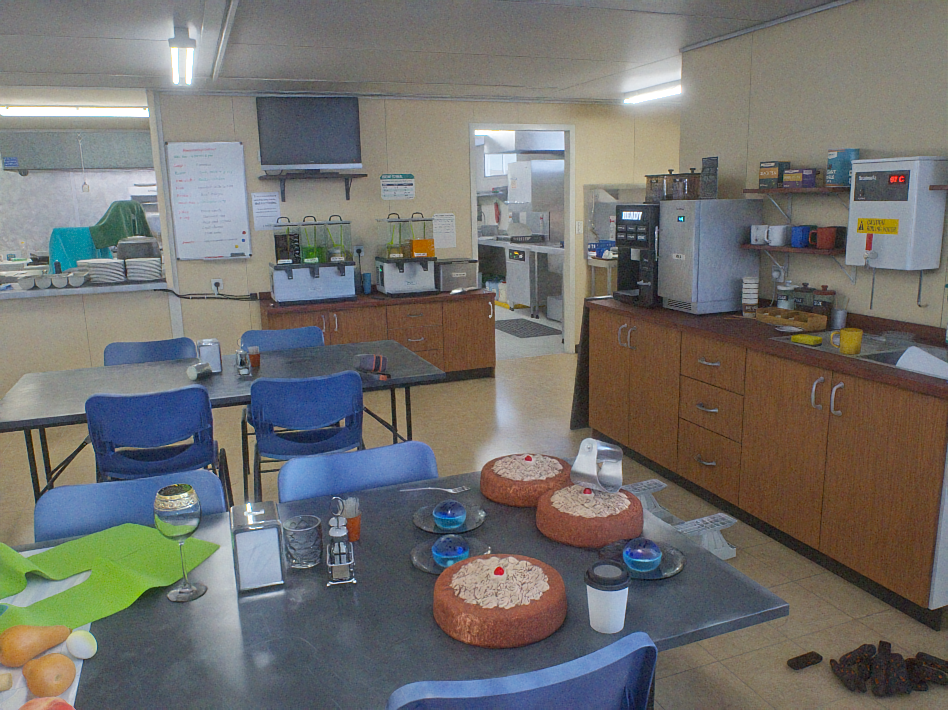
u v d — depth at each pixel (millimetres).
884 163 2981
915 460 2491
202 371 3299
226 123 5710
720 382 3396
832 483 2837
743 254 3806
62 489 1834
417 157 6300
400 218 6072
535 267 9157
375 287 6359
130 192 8751
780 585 2886
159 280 5862
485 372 6322
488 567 1430
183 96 5567
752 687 2295
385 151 6193
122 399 2774
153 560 1624
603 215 8801
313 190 6039
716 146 4188
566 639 1306
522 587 1353
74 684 1207
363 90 5762
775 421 3091
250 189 5862
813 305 3497
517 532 1728
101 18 3317
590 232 8461
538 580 1386
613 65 4907
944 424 2379
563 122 6725
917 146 3043
